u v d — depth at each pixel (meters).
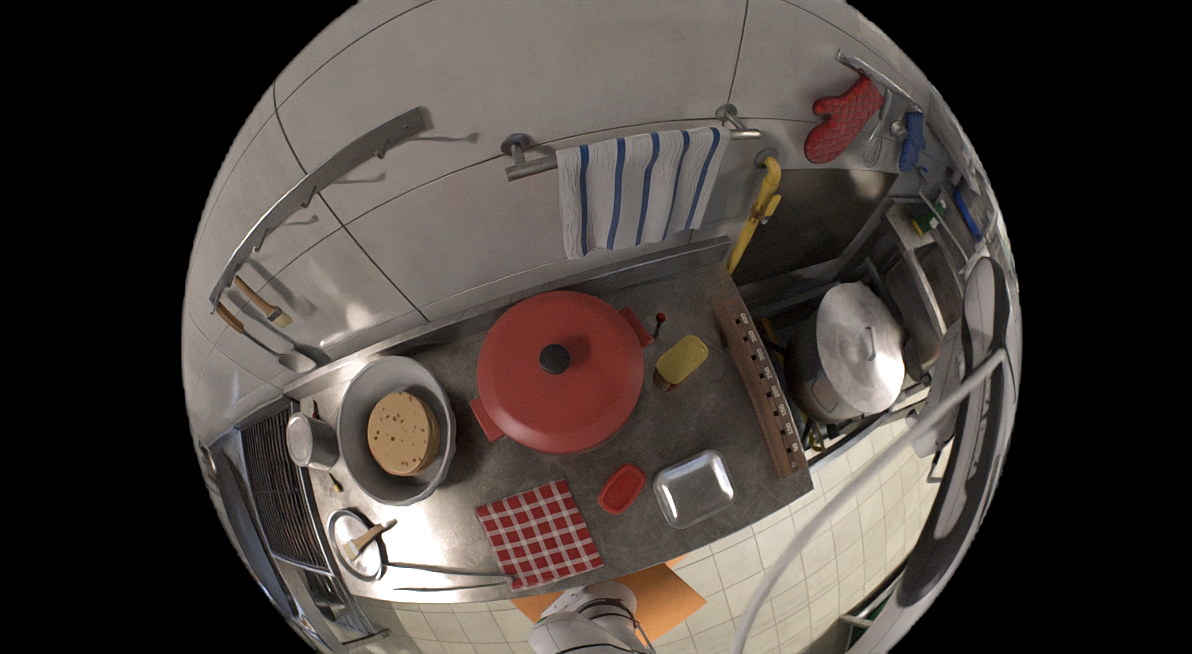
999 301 0.070
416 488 0.653
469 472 0.686
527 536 0.638
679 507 0.657
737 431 0.708
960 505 0.060
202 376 0.342
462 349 0.776
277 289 0.423
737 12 0.252
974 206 0.491
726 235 0.774
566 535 0.639
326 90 0.188
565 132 0.434
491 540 0.631
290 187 0.281
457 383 0.750
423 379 0.706
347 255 0.469
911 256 0.802
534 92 0.355
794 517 1.334
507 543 0.631
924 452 0.238
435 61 0.253
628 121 0.444
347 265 0.488
